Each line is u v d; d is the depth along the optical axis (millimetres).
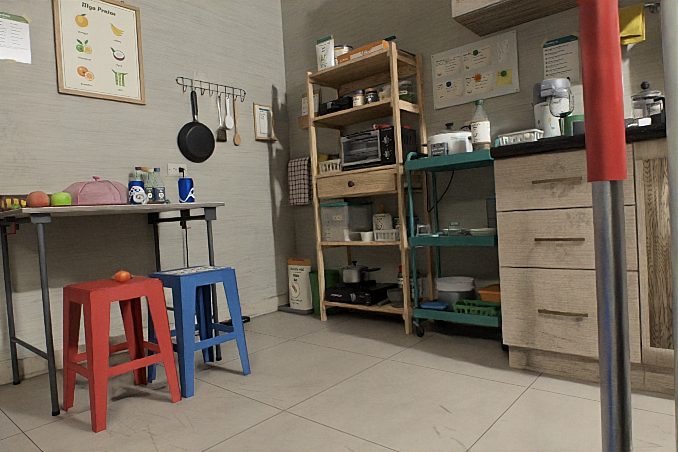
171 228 2507
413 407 1446
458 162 1978
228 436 1326
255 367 1929
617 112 289
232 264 2812
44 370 2004
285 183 3175
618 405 297
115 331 2257
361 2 2725
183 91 2586
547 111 1886
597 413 1319
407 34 2530
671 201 110
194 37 2650
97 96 2205
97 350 1418
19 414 1563
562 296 1547
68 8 2121
